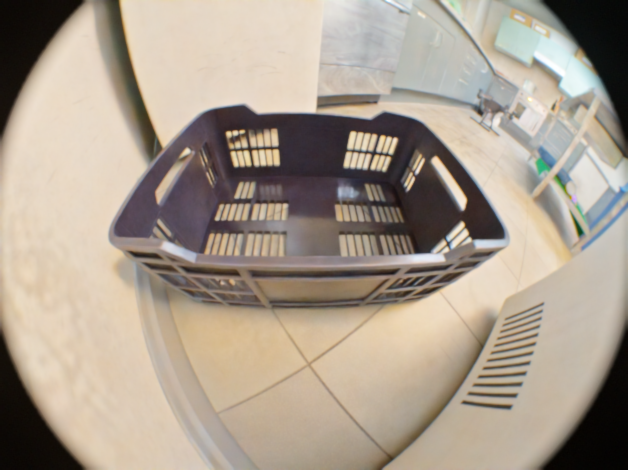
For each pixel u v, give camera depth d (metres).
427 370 0.248
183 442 0.098
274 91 0.517
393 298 0.281
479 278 0.356
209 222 0.385
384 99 1.014
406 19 0.478
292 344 0.277
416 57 0.742
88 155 0.152
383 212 0.438
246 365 0.249
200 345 0.256
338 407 0.218
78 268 0.103
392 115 0.336
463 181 0.239
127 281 0.200
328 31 0.454
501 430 0.060
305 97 0.599
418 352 0.269
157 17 0.138
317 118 0.350
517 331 0.171
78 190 0.125
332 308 0.304
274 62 0.431
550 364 0.066
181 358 0.219
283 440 0.179
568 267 0.120
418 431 0.180
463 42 0.723
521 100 1.240
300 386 0.238
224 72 0.377
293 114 0.340
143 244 0.123
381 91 0.851
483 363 0.192
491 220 0.187
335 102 0.837
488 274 0.363
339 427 0.197
